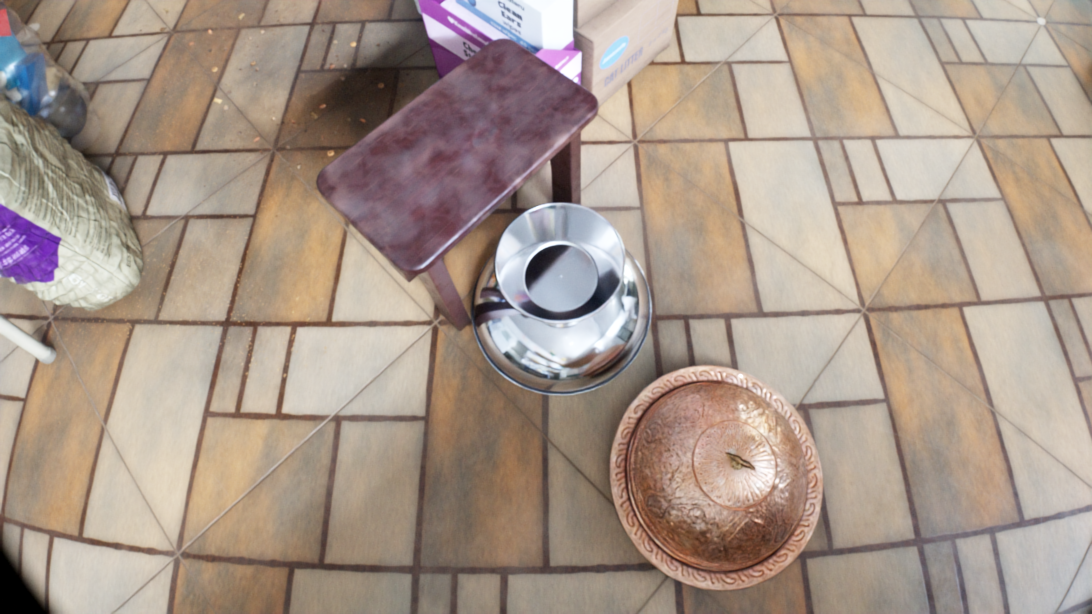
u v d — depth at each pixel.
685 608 0.739
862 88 1.224
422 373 0.910
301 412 0.875
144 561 0.750
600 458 0.844
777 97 1.209
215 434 0.853
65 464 0.815
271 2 1.372
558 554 0.776
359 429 0.864
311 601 0.737
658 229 1.045
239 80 1.238
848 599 0.737
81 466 0.816
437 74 1.243
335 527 0.790
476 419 0.874
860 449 0.845
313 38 1.304
